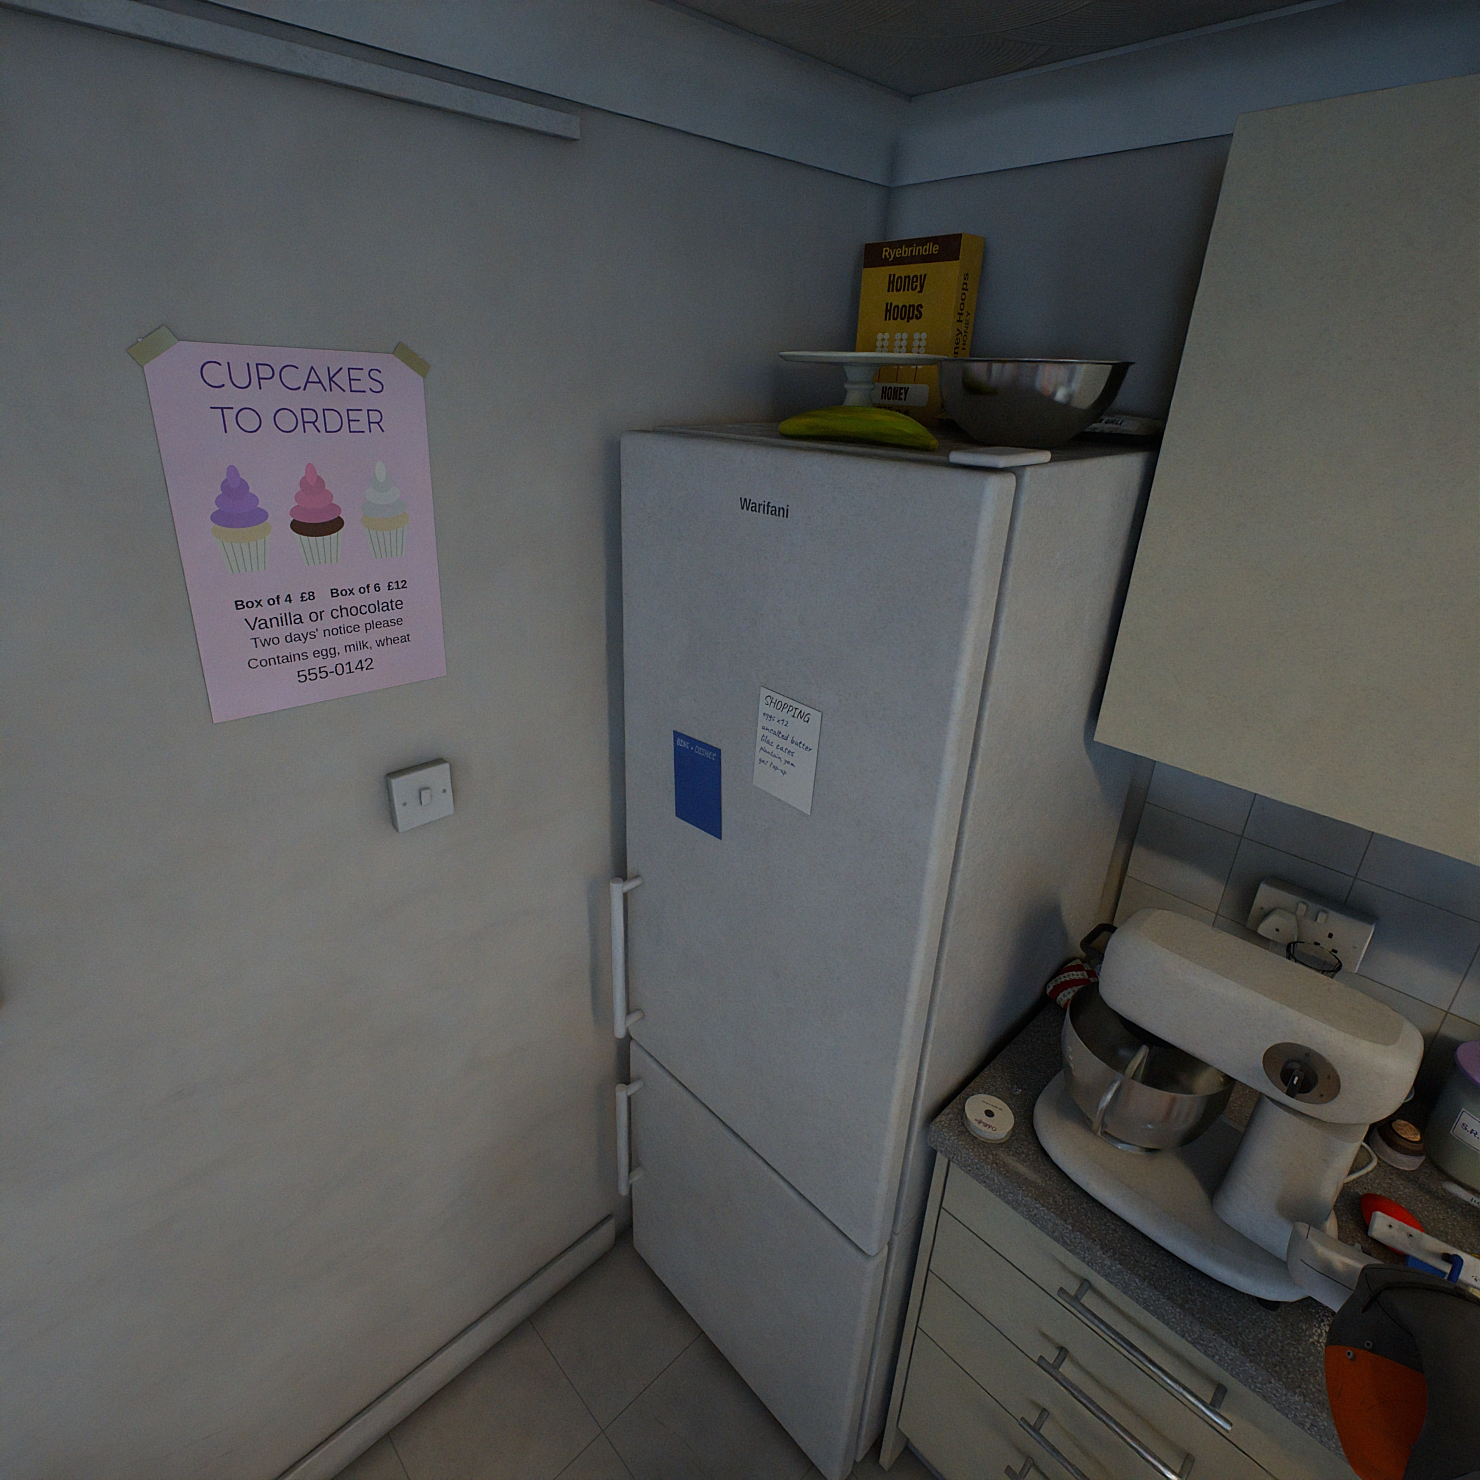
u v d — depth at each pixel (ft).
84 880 3.051
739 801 3.829
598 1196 5.924
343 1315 4.586
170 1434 4.041
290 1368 4.438
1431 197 2.484
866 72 3.956
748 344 4.470
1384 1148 3.629
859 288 4.932
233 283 2.813
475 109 3.123
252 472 3.021
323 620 3.358
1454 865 3.663
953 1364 4.253
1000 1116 3.728
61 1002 3.122
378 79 2.878
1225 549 3.115
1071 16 3.282
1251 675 3.156
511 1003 4.748
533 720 4.244
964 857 3.241
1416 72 3.137
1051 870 4.017
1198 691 3.309
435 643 3.731
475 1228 5.121
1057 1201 3.416
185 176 2.640
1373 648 2.859
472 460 3.593
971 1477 4.374
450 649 3.796
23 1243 3.293
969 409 3.270
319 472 3.178
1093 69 3.734
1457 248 2.471
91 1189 3.414
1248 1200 3.147
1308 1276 2.743
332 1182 4.255
